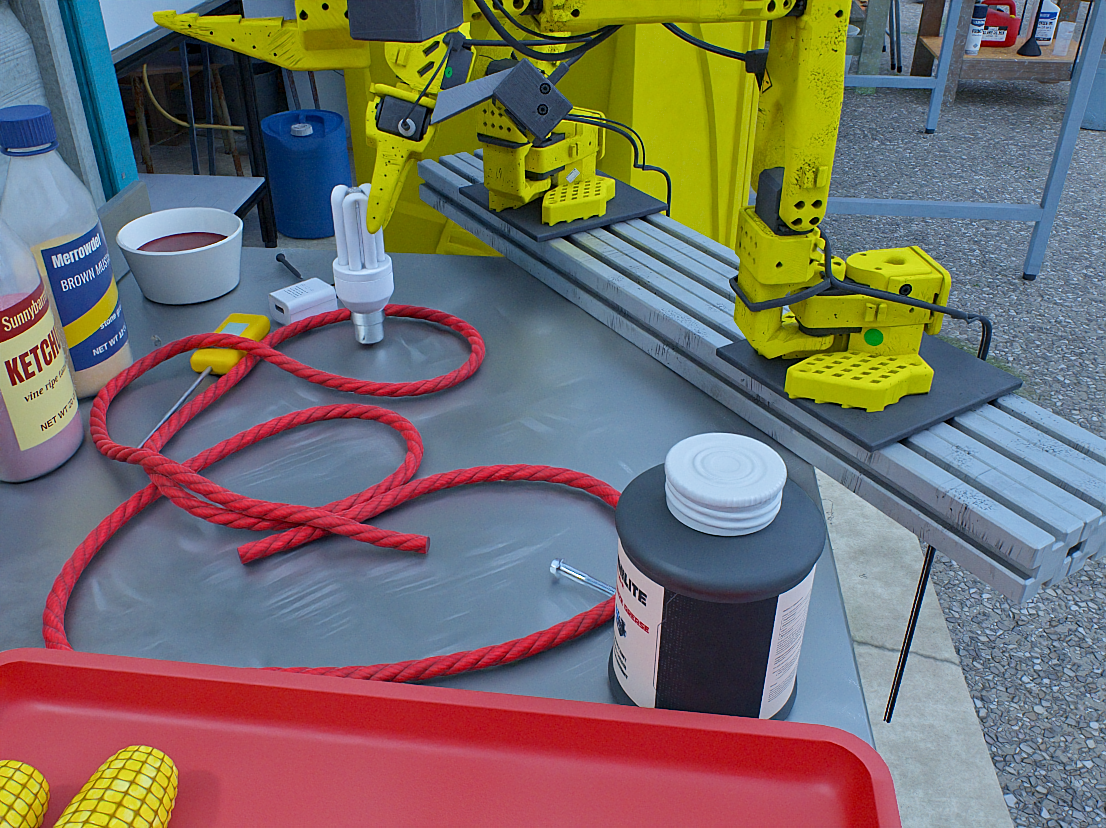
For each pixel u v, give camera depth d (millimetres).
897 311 617
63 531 591
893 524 2028
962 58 4368
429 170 998
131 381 725
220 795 437
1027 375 2519
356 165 2447
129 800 394
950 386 637
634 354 767
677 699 447
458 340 786
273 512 574
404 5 399
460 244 2370
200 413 698
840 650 512
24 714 473
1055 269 3045
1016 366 2557
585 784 441
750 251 597
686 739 441
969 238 3243
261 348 736
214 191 2952
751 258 597
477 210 935
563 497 618
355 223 716
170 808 410
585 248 842
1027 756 1555
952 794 1498
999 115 4365
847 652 510
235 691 463
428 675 489
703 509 414
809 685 492
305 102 3991
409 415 696
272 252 928
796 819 426
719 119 2277
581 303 826
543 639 503
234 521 583
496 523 597
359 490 624
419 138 713
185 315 822
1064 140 2758
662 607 425
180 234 884
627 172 2039
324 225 3214
